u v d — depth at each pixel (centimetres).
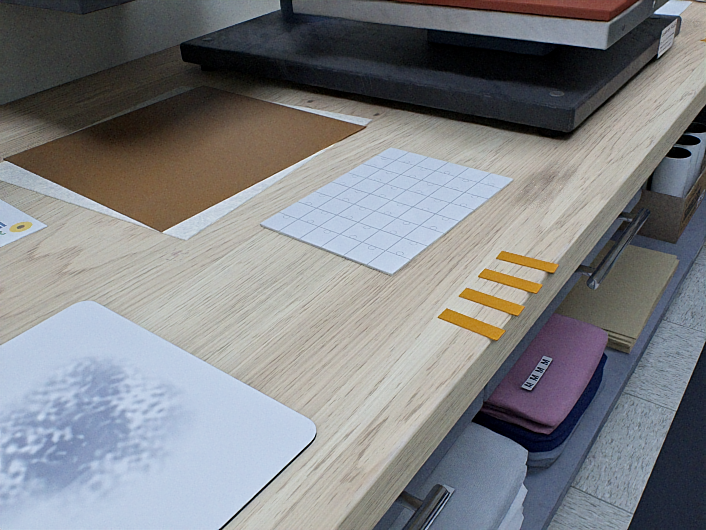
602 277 67.3
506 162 67.1
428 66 81.0
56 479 36.7
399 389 41.4
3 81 90.7
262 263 54.2
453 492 92.3
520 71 77.5
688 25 103.7
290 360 44.2
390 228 57.1
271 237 57.5
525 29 67.5
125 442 38.6
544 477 109.1
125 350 45.5
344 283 51.2
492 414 109.8
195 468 36.8
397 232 56.5
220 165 69.9
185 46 96.1
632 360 130.8
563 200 60.0
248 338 46.3
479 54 83.8
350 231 57.1
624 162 65.6
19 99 92.2
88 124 82.7
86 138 78.3
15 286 53.4
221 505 34.7
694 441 137.6
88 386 42.7
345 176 66.0
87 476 36.6
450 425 43.2
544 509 104.1
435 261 53.0
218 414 40.1
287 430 38.7
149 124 80.9
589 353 116.2
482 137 72.6
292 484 35.9
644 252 155.3
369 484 35.8
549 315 71.7
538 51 81.2
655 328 139.9
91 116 85.0
